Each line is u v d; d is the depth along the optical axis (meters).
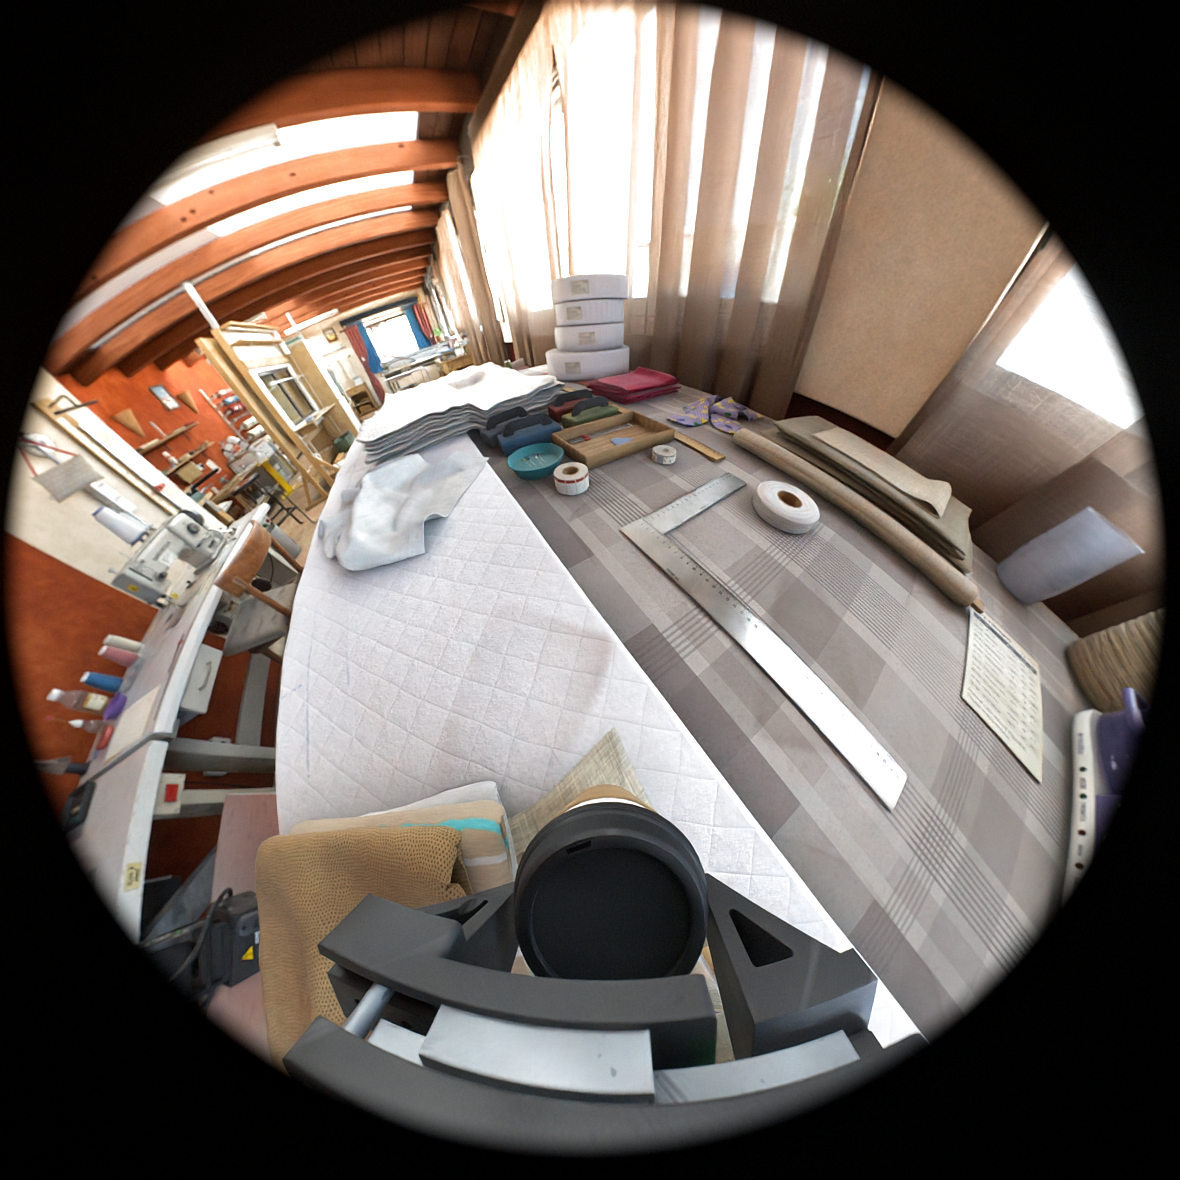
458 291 1.970
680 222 0.395
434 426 0.482
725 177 0.249
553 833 0.061
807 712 0.164
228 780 0.507
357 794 0.133
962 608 0.186
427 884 0.073
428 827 0.097
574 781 0.142
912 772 0.114
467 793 0.131
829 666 0.184
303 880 0.067
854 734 0.144
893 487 0.261
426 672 0.195
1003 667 0.130
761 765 0.149
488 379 0.766
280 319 2.165
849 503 0.287
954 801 0.088
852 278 0.249
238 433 2.404
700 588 0.247
